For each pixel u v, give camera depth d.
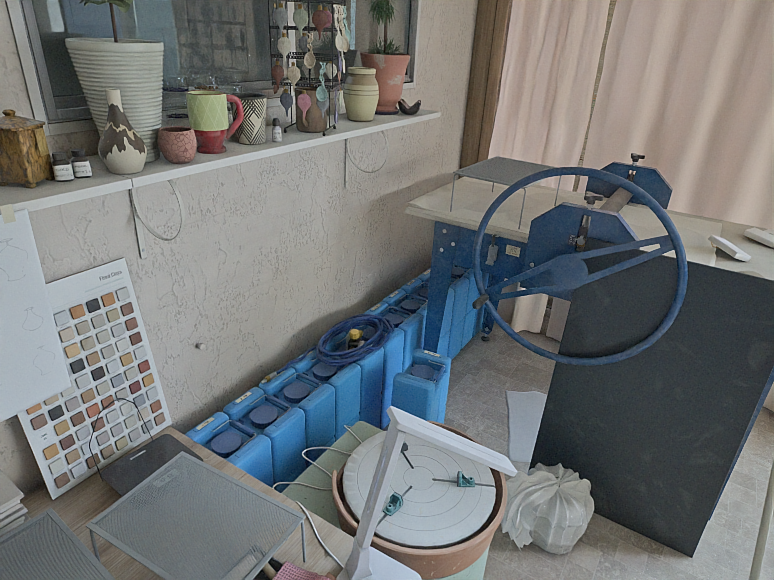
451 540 1.213
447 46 2.430
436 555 1.174
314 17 1.365
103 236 1.280
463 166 2.902
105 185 1.009
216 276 1.627
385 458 1.010
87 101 1.100
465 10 2.478
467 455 1.040
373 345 2.003
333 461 1.562
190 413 1.695
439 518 1.263
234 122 1.292
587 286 1.709
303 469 1.765
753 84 2.058
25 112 1.067
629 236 1.612
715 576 1.703
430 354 1.988
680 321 1.590
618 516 1.857
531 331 2.951
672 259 1.558
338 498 1.295
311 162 1.855
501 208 2.101
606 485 1.851
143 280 1.411
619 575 1.690
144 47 1.047
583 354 1.774
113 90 1.017
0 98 1.024
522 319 2.919
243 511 1.096
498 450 2.164
